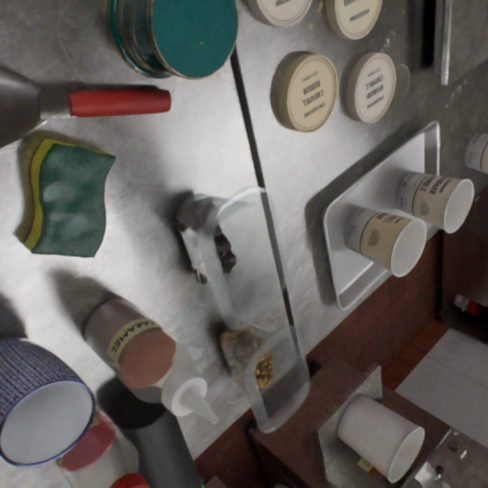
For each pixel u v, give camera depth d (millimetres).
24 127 429
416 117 879
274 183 687
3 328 491
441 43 806
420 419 2238
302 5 594
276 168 679
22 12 409
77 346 558
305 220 763
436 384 3294
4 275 474
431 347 3527
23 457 429
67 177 456
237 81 598
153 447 591
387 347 3368
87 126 479
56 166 445
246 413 2483
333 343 2842
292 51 626
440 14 783
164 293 619
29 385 405
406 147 886
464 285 3255
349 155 783
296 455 2224
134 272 577
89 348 570
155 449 593
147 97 492
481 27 836
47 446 450
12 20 406
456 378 3299
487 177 1188
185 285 639
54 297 518
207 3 445
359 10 664
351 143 776
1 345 467
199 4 440
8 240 465
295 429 2327
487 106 1057
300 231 764
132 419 591
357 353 3093
